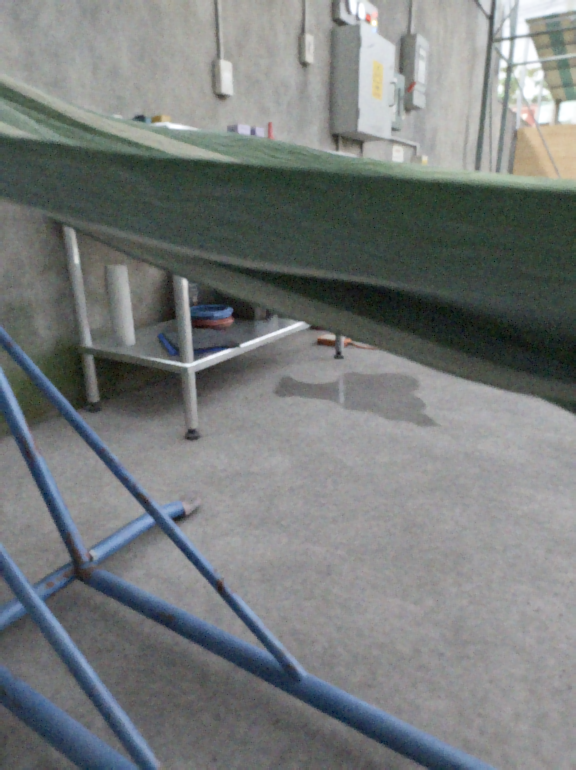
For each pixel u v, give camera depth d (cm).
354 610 84.3
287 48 238.6
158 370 200.6
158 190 19.6
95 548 91.0
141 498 70.9
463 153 516.7
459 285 16.8
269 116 235.1
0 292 143.3
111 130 63.5
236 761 61.5
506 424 155.1
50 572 94.2
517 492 118.3
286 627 81.1
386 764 60.9
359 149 318.1
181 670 73.8
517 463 131.6
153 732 65.1
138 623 82.3
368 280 21.1
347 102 275.5
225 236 20.9
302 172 15.3
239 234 20.2
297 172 15.4
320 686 64.1
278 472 128.8
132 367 189.0
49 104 66.5
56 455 139.4
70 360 165.9
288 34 237.5
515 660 74.6
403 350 24.0
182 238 23.1
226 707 68.2
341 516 110.0
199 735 64.6
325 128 279.2
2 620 76.4
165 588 89.8
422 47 349.0
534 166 696.5
